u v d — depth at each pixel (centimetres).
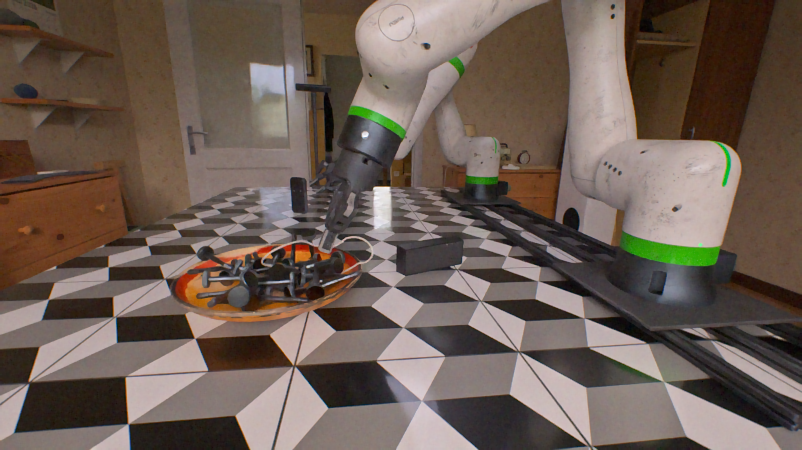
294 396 37.9
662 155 54.3
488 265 77.5
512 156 292.3
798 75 220.2
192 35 229.5
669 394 39.2
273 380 40.3
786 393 39.7
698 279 54.0
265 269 60.0
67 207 138.0
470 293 63.5
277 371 41.9
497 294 63.3
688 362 44.9
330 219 58.2
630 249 58.9
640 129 279.2
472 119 280.1
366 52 42.1
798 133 220.7
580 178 72.5
